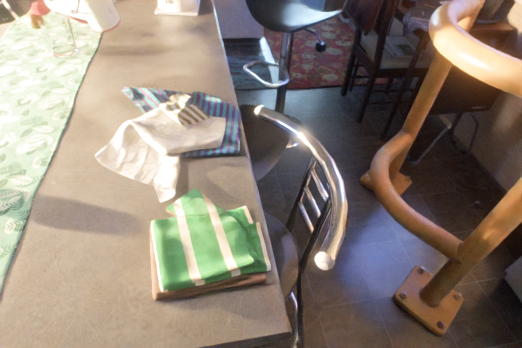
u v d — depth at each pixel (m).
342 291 1.507
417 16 1.847
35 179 0.665
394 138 1.661
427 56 2.169
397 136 1.672
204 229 0.588
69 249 0.564
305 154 2.133
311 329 1.383
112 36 1.119
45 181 0.664
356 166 2.084
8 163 0.691
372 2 1.853
